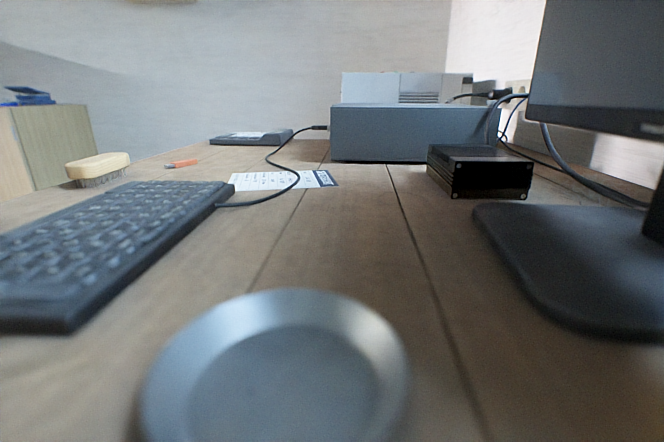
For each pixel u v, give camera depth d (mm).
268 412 127
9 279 187
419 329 174
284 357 154
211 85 1645
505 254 235
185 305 193
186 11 1536
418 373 146
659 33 215
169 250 256
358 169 545
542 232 266
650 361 153
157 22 1560
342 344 162
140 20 1561
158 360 132
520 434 120
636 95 233
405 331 173
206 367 148
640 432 120
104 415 127
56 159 1545
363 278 222
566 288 189
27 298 169
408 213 344
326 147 771
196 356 148
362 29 1520
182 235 275
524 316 184
